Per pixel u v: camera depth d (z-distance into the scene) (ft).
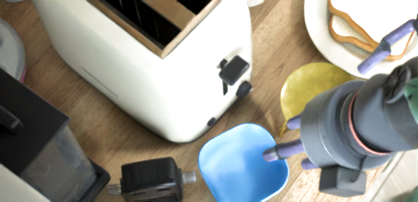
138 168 2.730
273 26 3.277
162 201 2.910
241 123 3.091
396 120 1.797
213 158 2.986
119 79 2.691
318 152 2.161
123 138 3.041
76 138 3.031
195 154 3.028
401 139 1.867
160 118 2.786
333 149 2.085
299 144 2.260
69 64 3.087
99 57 2.650
